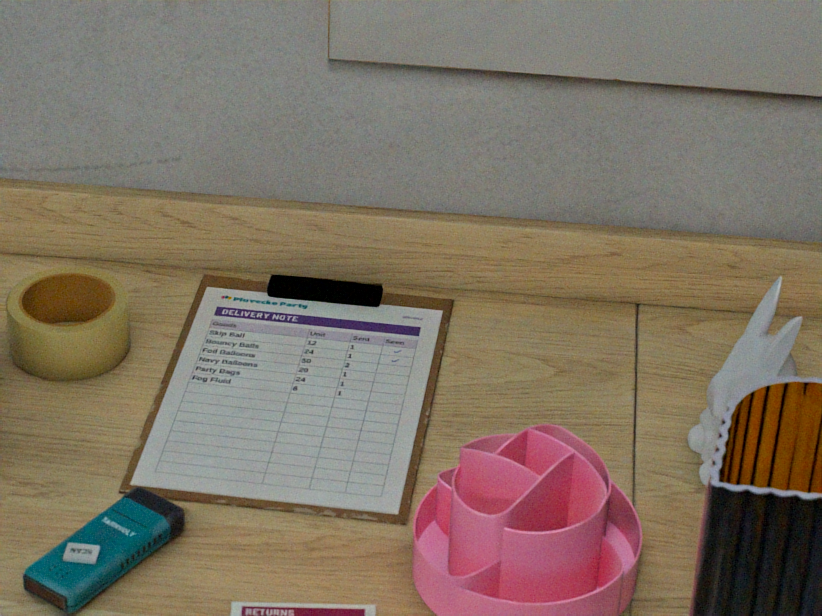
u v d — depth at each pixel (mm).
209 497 1665
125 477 1681
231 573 1596
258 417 1752
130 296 1899
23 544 1613
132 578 1586
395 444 1728
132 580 1584
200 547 1619
